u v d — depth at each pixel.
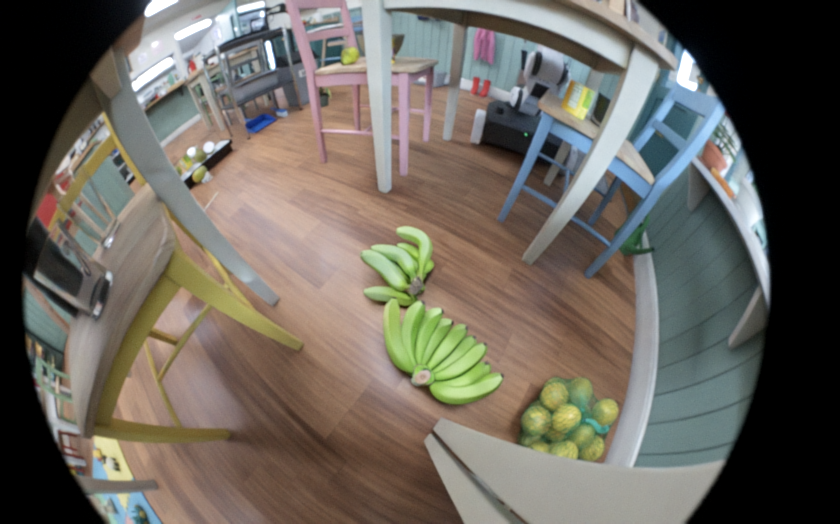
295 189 0.840
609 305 0.585
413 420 0.465
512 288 0.621
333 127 1.135
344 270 0.651
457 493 0.163
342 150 0.979
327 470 0.402
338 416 0.468
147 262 0.134
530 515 0.067
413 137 1.037
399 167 0.891
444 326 0.510
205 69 0.664
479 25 0.423
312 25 1.233
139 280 0.125
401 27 1.301
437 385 0.425
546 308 0.589
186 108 1.799
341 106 1.348
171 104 1.486
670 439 0.154
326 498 0.364
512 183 0.863
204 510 0.266
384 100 0.481
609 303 0.589
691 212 0.283
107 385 0.098
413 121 1.153
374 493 0.377
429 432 0.451
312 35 0.422
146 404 0.399
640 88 0.102
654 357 0.374
